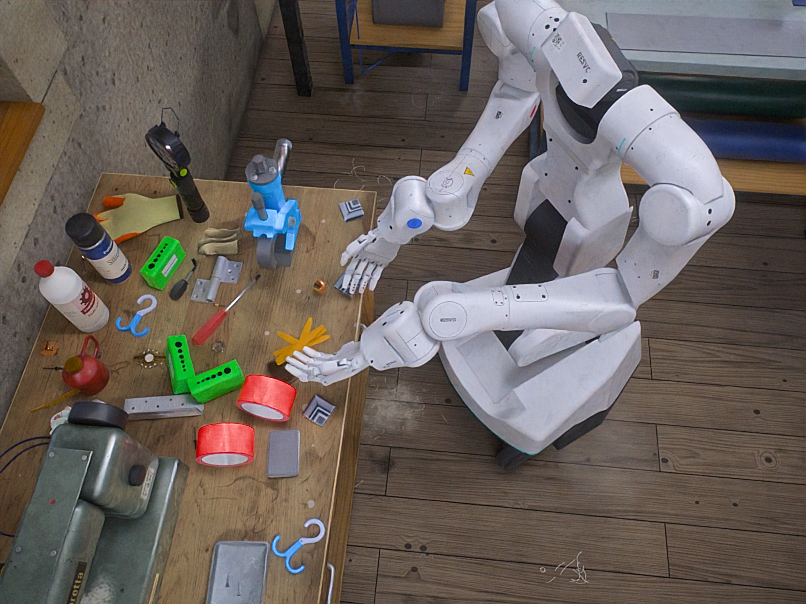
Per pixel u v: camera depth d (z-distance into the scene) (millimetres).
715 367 2318
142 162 1981
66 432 1059
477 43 3101
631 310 1135
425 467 2165
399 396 2282
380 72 3019
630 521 2077
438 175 1261
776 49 1855
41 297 1530
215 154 2591
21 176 1417
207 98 2462
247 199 1610
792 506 2092
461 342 2033
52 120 1511
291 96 2956
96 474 1026
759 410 2242
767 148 2400
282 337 1432
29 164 1441
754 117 2603
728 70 1848
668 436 2203
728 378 2298
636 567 2013
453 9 2850
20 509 1268
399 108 2913
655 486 2127
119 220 1552
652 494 2115
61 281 1290
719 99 2509
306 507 1263
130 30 1846
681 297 2450
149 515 1188
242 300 1478
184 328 1447
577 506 2100
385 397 2280
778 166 2487
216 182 1636
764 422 2222
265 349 1421
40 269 1256
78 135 1630
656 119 941
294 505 1265
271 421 1345
